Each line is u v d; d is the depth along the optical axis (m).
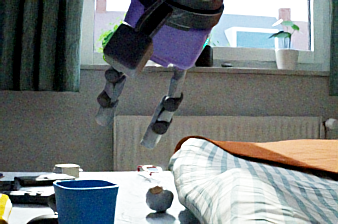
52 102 2.279
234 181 0.521
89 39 2.416
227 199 0.448
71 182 0.571
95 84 2.324
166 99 0.430
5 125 2.230
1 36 2.127
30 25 2.059
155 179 1.307
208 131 2.347
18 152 2.243
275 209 0.405
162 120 0.442
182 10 0.363
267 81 2.516
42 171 2.268
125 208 0.923
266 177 0.636
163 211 0.900
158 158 2.294
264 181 0.548
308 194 0.648
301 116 2.450
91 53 2.418
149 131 0.449
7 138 2.232
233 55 2.560
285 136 2.433
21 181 1.140
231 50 2.557
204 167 0.960
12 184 1.056
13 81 2.098
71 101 2.299
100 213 0.527
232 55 2.558
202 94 2.440
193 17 0.367
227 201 0.443
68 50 2.087
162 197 0.876
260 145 1.441
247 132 2.388
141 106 2.373
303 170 0.975
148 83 2.381
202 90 2.440
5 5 2.019
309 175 0.913
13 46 2.060
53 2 2.087
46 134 2.273
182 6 0.366
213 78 2.452
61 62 2.191
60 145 2.287
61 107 2.289
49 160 2.276
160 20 0.349
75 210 0.516
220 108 2.460
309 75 2.528
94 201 0.522
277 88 2.528
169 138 2.306
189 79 2.425
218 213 0.436
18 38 2.165
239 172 0.622
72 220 0.518
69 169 1.297
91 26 2.418
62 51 2.191
